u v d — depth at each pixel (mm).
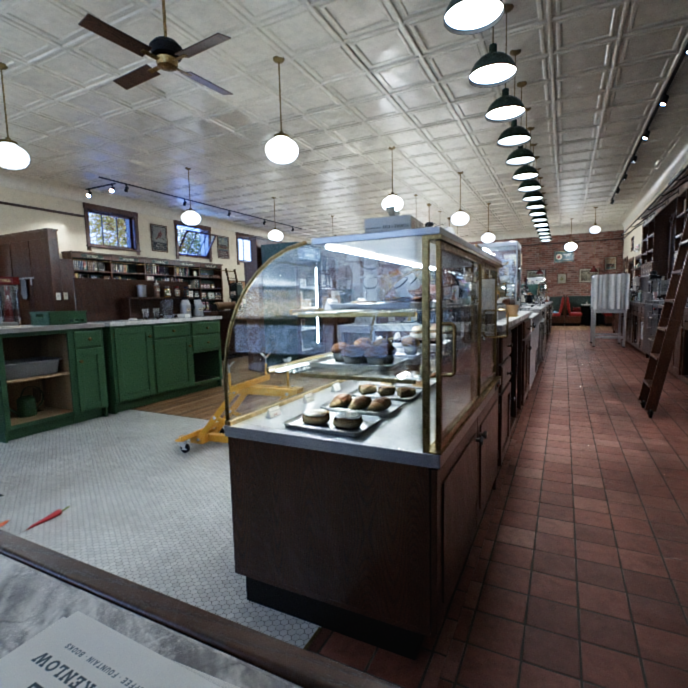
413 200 11174
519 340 3721
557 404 4302
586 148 7521
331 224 14384
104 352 4274
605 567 1713
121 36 3066
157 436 3545
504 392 2503
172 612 224
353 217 13308
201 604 1552
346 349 1401
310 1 3679
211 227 13056
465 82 5119
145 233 11011
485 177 9209
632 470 2651
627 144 7359
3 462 3026
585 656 1293
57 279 6927
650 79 5135
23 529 2105
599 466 2728
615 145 7381
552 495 2340
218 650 200
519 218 14099
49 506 2342
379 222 1313
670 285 3890
